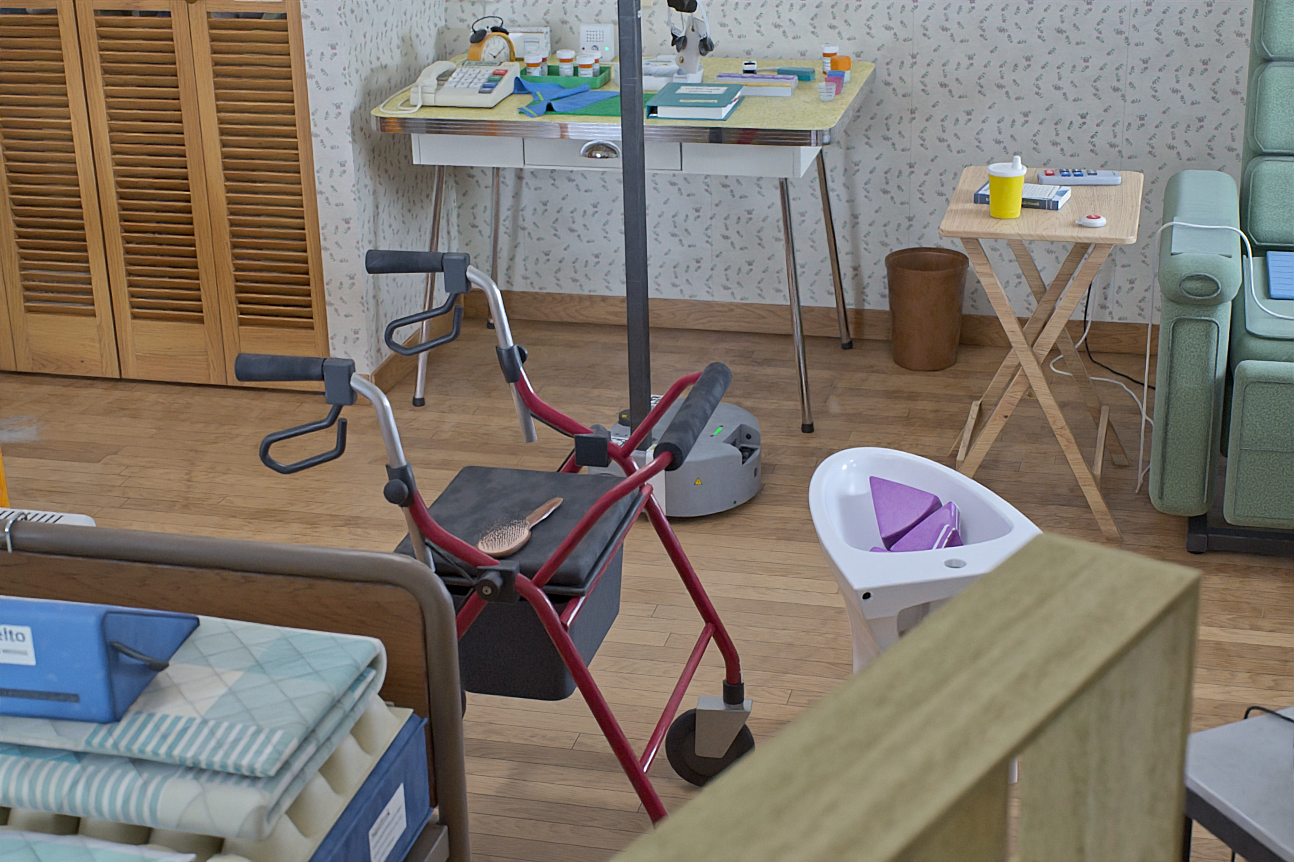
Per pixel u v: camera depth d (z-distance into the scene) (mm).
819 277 5517
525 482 3225
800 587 4176
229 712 2280
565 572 2943
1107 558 1444
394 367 5306
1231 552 4260
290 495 4692
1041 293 4600
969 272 5406
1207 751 2314
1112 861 1525
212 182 5128
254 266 5194
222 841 2256
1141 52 5094
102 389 5370
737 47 5351
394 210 5264
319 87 4930
